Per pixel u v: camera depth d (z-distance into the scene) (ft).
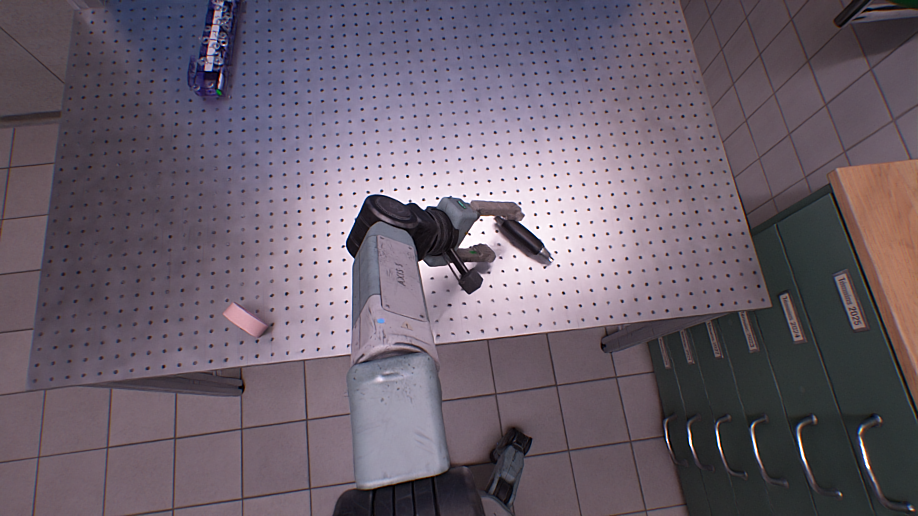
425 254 2.163
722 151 3.140
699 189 3.057
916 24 3.648
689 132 3.173
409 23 3.349
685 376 4.387
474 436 4.992
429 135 3.106
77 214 2.881
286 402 5.029
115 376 2.627
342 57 3.253
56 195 2.912
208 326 2.718
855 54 4.161
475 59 3.282
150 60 3.199
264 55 3.238
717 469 4.049
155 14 3.304
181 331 2.706
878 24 3.933
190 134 3.065
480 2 3.420
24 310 5.212
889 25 3.847
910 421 2.334
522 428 5.030
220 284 2.788
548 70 3.275
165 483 4.778
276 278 2.809
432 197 2.984
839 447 2.772
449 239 2.220
